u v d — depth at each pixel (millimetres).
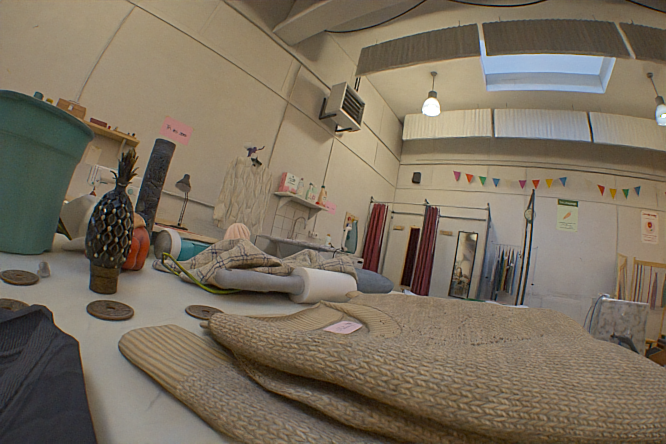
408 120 4944
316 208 3423
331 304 269
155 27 1459
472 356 81
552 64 2897
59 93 997
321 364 81
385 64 2997
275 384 91
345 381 76
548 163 3787
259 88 2545
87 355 78
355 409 75
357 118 3595
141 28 1362
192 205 2160
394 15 2687
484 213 4436
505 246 4105
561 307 3234
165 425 64
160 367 84
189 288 272
